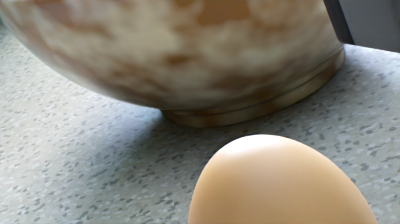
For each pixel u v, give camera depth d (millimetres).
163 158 359
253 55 321
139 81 331
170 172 349
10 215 362
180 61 319
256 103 356
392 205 288
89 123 406
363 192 299
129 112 402
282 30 316
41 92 452
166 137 373
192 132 369
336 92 358
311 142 334
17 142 414
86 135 397
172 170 350
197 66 321
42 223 349
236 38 313
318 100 357
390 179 300
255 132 353
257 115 360
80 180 367
